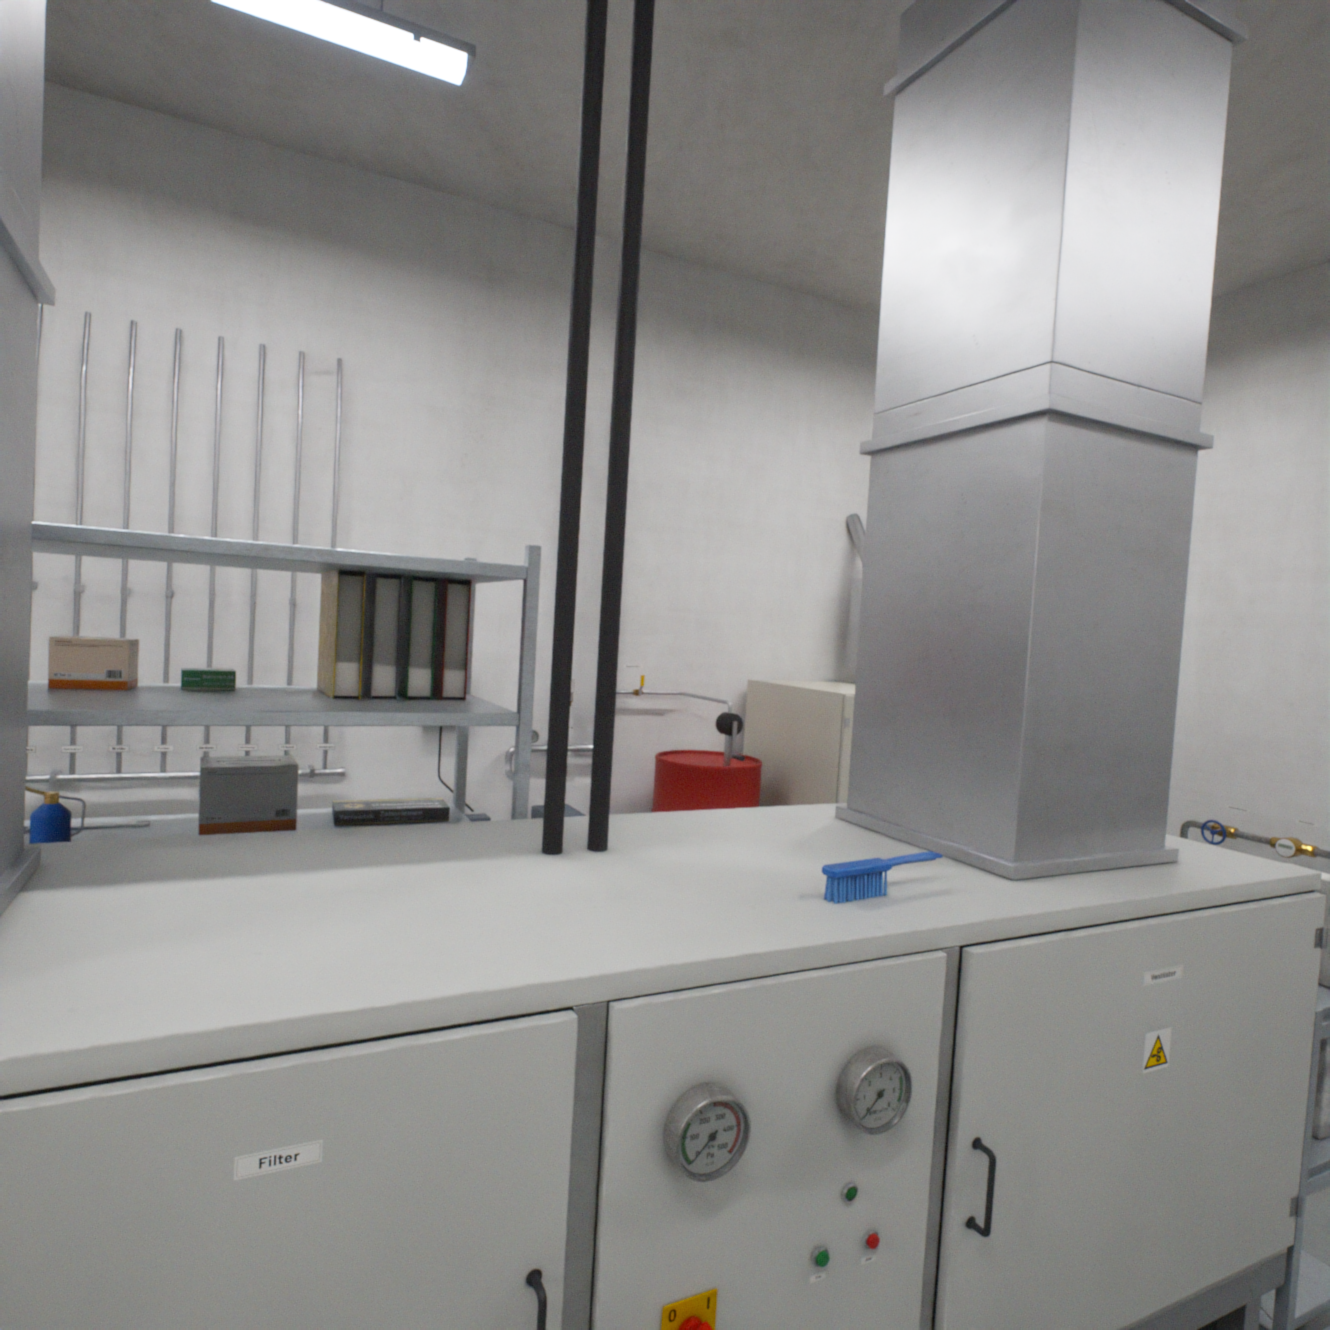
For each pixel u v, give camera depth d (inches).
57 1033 35.95
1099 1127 63.57
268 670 157.05
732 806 171.04
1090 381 69.61
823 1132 51.91
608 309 182.13
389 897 55.61
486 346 171.06
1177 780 196.66
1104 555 71.75
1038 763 69.78
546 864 65.30
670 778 173.08
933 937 56.05
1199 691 192.84
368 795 166.45
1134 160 70.25
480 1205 42.12
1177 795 196.55
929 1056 55.50
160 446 147.17
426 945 47.88
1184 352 74.73
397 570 77.10
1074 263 67.89
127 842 64.65
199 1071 36.69
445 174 158.62
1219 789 188.25
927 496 79.16
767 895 60.74
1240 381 187.08
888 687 83.03
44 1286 34.09
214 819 82.33
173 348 147.09
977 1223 57.65
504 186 161.75
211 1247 36.75
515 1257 43.14
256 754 157.06
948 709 75.98
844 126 136.61
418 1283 40.96
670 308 188.61
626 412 68.40
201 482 150.28
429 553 168.68
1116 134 69.10
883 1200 54.50
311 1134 38.30
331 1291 39.15
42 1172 33.81
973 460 74.33
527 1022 42.92
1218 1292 73.99
